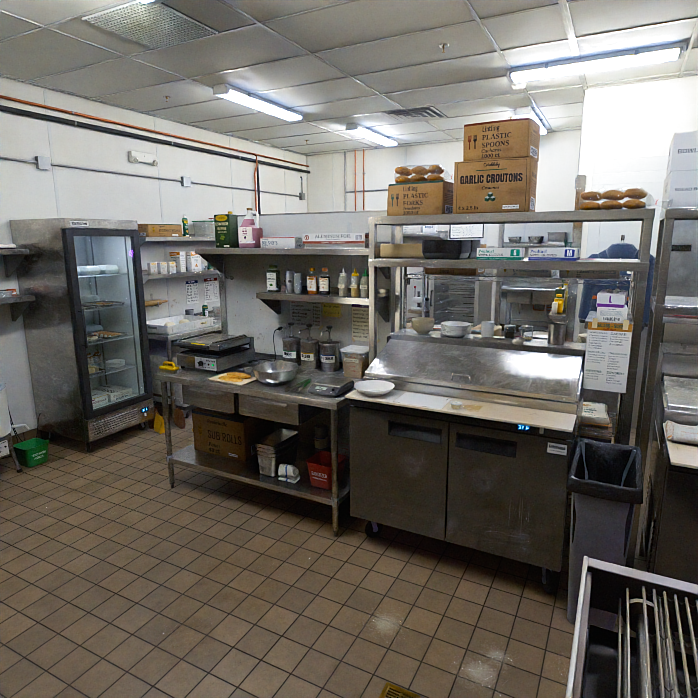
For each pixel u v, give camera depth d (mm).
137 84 4426
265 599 2631
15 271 4412
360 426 2905
